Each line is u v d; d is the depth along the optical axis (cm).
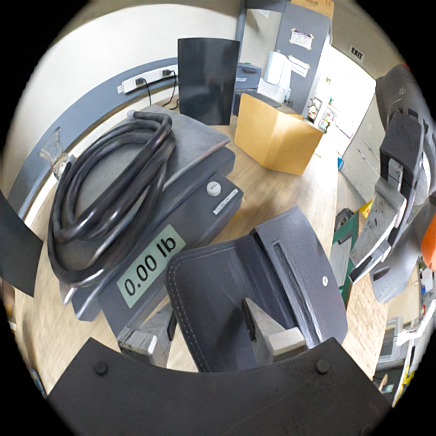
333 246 127.6
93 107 21.6
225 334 8.5
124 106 34.2
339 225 132.7
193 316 8.1
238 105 35.0
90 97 18.4
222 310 9.4
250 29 41.6
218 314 9.1
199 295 9.1
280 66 50.6
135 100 36.6
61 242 7.4
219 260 11.8
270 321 6.9
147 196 11.8
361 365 14.8
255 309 8.4
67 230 7.3
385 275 22.5
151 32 19.0
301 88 79.3
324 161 34.5
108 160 16.2
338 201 166.8
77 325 9.2
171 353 11.7
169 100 43.5
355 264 6.1
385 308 22.9
